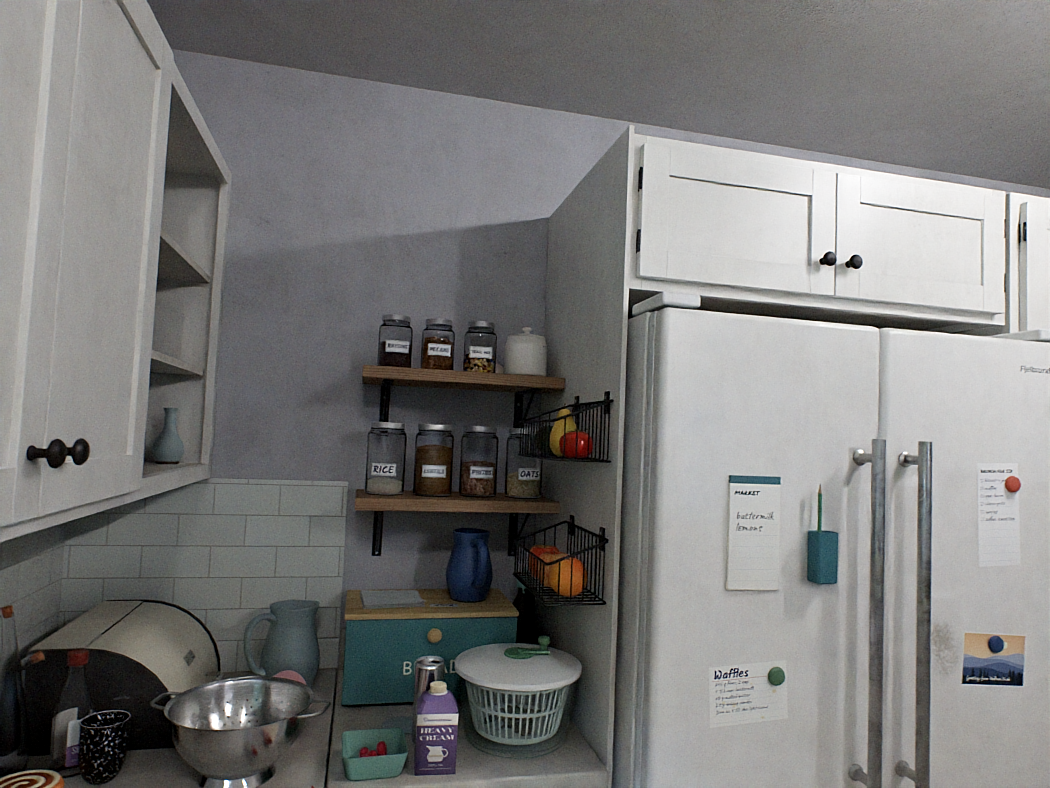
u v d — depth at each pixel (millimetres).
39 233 706
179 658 1410
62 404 783
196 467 1527
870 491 1280
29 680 1217
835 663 1246
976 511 1335
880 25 1494
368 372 1551
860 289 1464
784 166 1433
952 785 1293
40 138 705
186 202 1684
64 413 789
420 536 1798
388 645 1499
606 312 1409
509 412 1870
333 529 1739
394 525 1783
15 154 666
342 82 1804
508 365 1722
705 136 2051
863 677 1258
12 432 687
